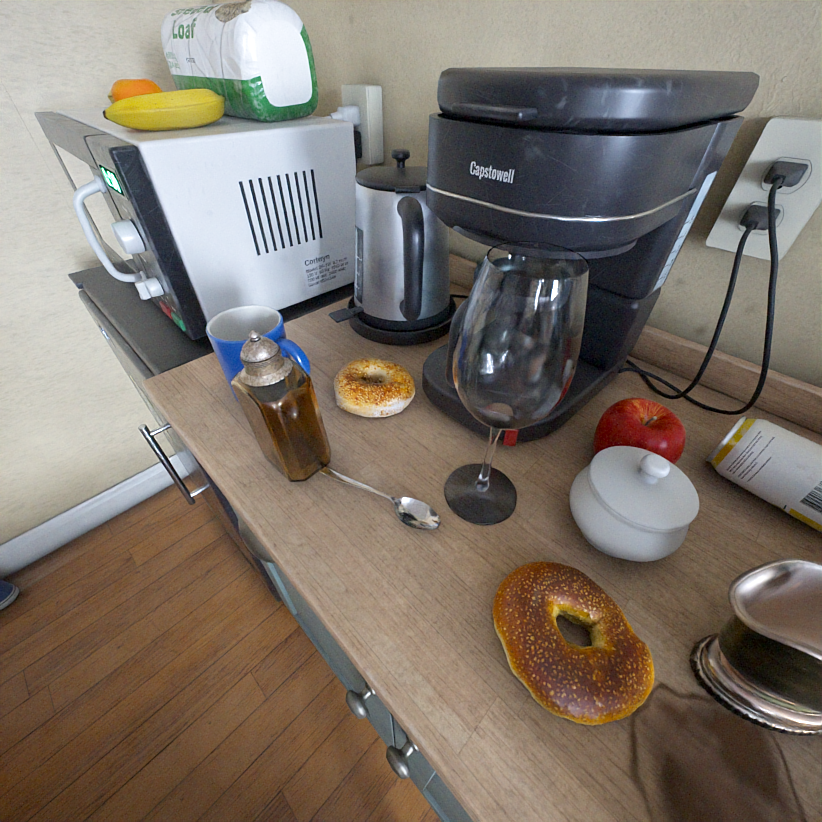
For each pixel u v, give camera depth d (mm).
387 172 467
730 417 454
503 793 220
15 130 770
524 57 501
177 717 919
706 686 253
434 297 538
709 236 427
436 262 511
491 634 280
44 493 1137
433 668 264
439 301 549
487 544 332
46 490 1137
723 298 474
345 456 403
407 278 441
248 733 899
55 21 741
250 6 479
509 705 249
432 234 485
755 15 356
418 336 549
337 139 570
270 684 969
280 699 947
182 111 479
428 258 499
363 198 468
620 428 353
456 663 266
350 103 694
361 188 465
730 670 244
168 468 658
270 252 584
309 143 545
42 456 1086
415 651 271
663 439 337
